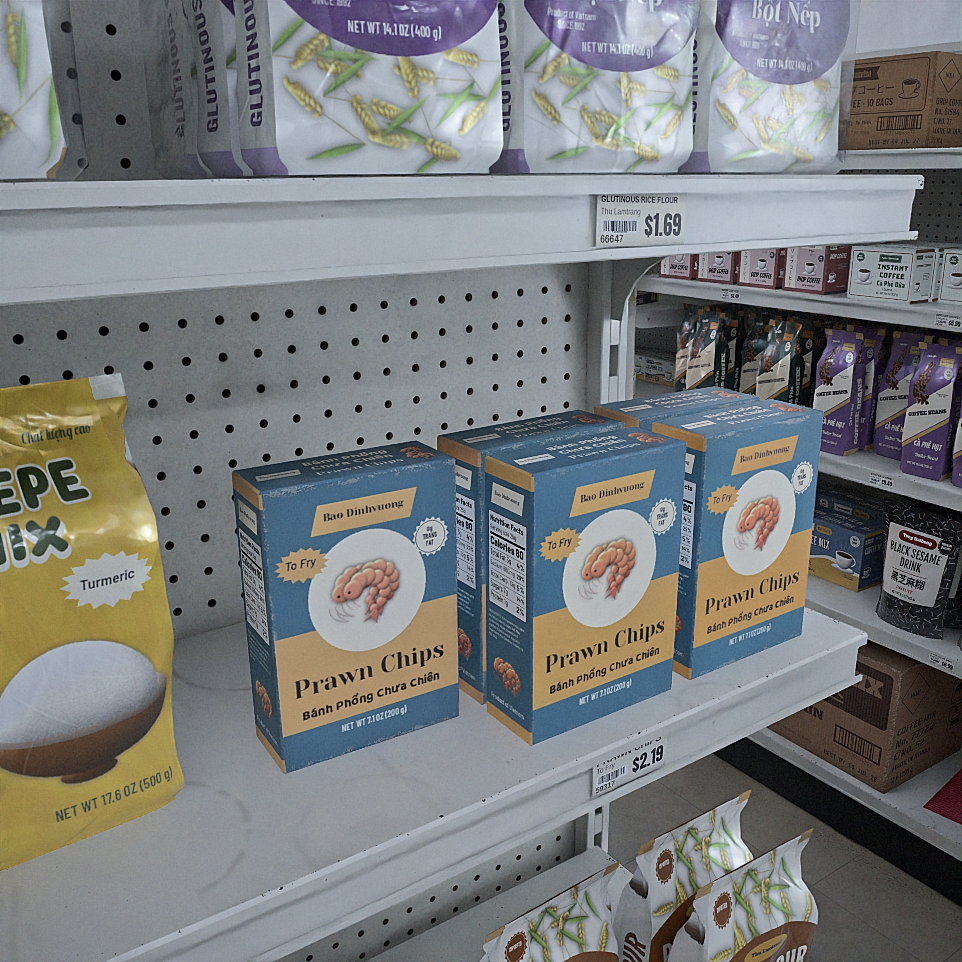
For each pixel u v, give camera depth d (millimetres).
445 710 558
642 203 453
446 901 911
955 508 1922
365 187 367
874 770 2212
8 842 436
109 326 606
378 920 867
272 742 519
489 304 768
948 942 2003
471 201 402
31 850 444
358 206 374
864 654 2187
